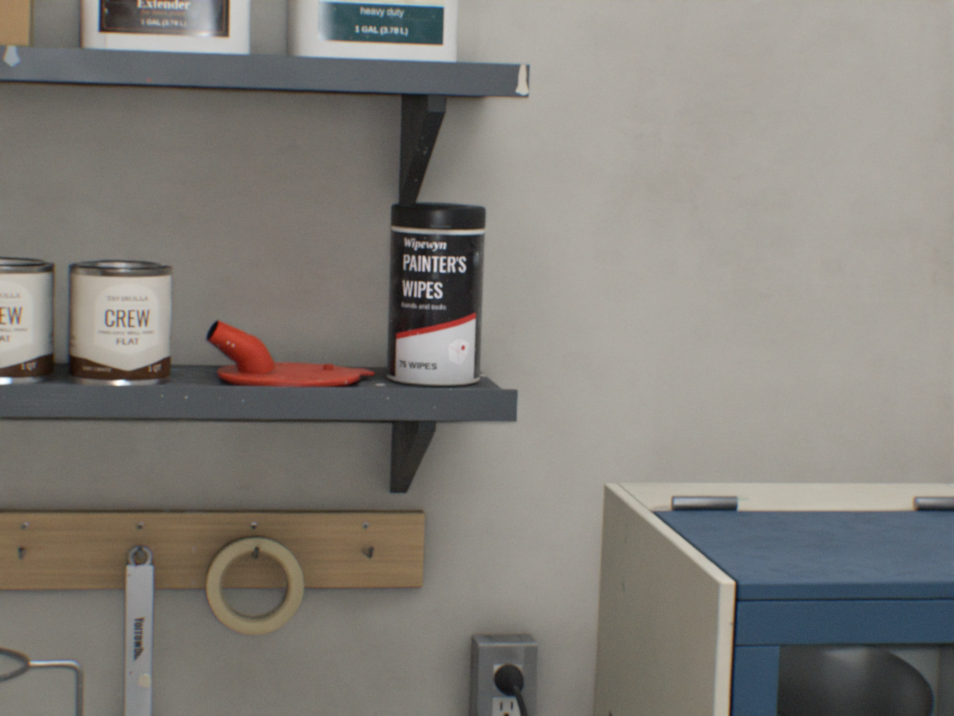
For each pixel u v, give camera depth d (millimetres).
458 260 2281
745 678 1915
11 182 2359
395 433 2430
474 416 2211
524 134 2446
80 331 2224
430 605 2501
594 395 2501
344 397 2186
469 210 2281
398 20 2229
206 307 2412
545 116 2448
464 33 2420
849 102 2505
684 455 2528
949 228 2546
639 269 2490
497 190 2450
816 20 2485
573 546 2521
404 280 2291
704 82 2473
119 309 2209
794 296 2525
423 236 2274
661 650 2106
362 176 2422
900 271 2543
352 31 2218
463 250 2283
